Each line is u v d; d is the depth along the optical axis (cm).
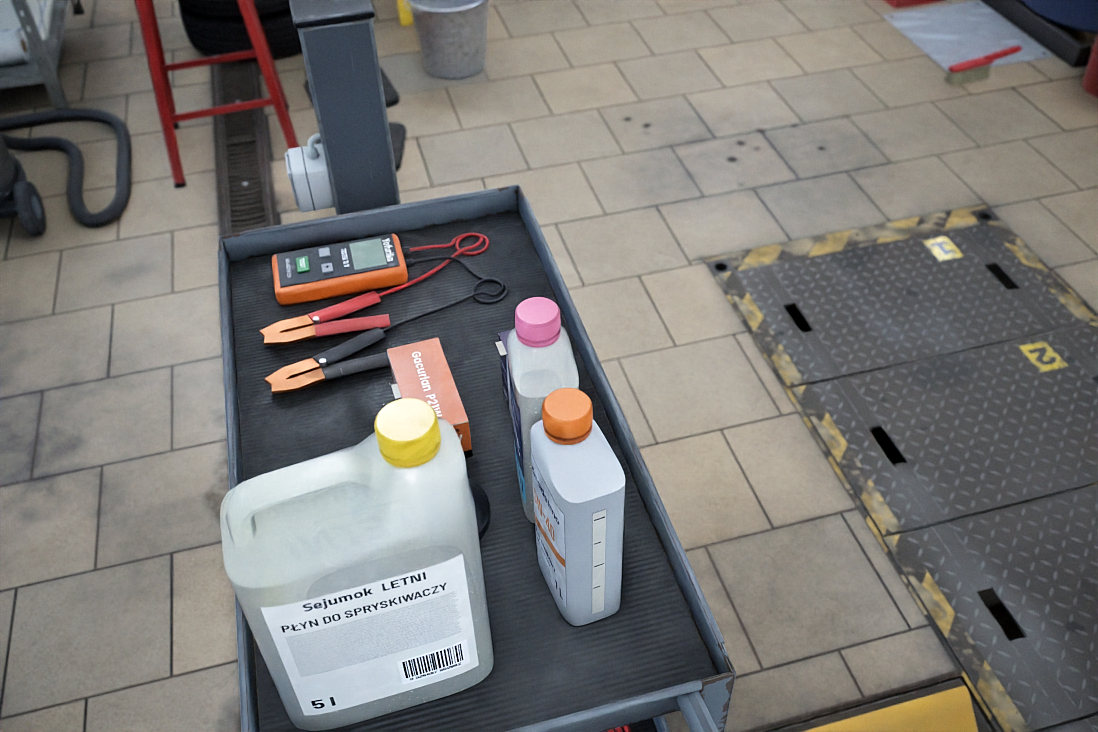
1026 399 227.0
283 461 110.9
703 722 84.2
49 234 281.4
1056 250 266.1
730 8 374.5
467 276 133.5
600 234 275.7
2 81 318.5
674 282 260.1
